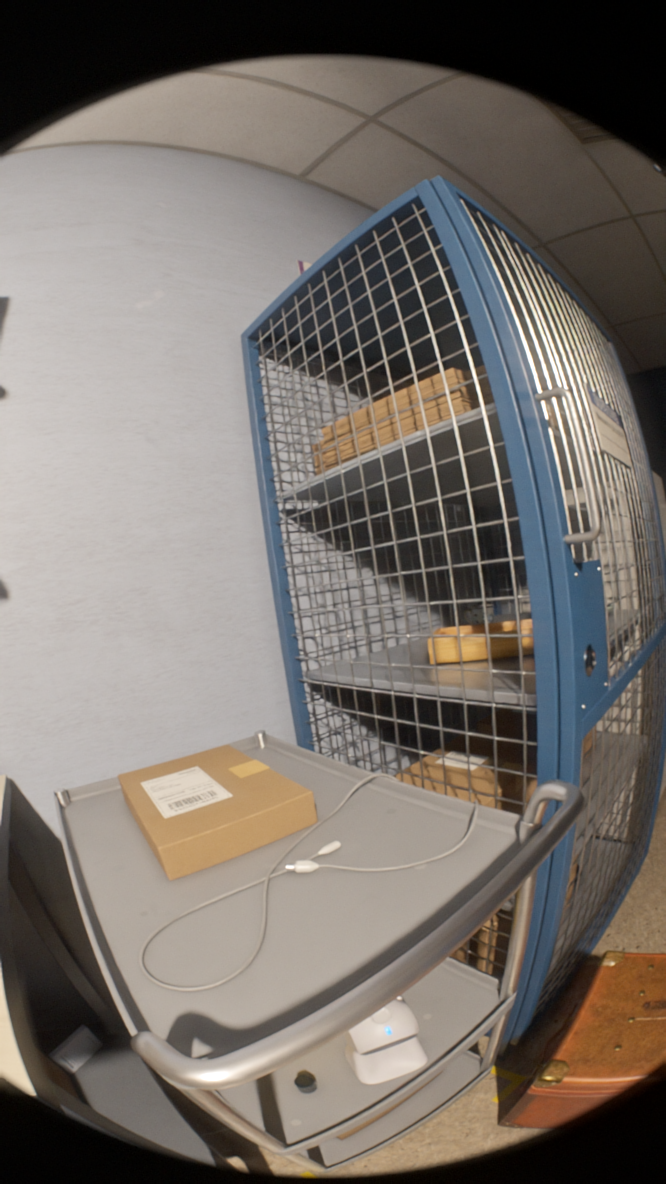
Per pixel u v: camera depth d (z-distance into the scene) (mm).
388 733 1210
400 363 1179
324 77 458
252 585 970
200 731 882
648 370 2788
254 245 971
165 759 832
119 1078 406
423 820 518
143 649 818
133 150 667
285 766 773
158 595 840
